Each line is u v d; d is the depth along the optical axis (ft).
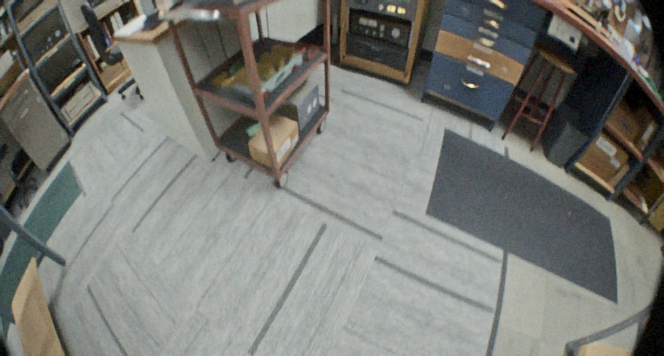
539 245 2.907
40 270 2.579
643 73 1.369
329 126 4.648
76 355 1.876
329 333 2.553
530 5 2.428
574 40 2.138
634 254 2.115
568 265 2.579
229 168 4.106
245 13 1.715
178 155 4.354
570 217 3.100
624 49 1.495
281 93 2.756
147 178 4.029
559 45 3.501
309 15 5.129
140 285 2.805
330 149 4.290
